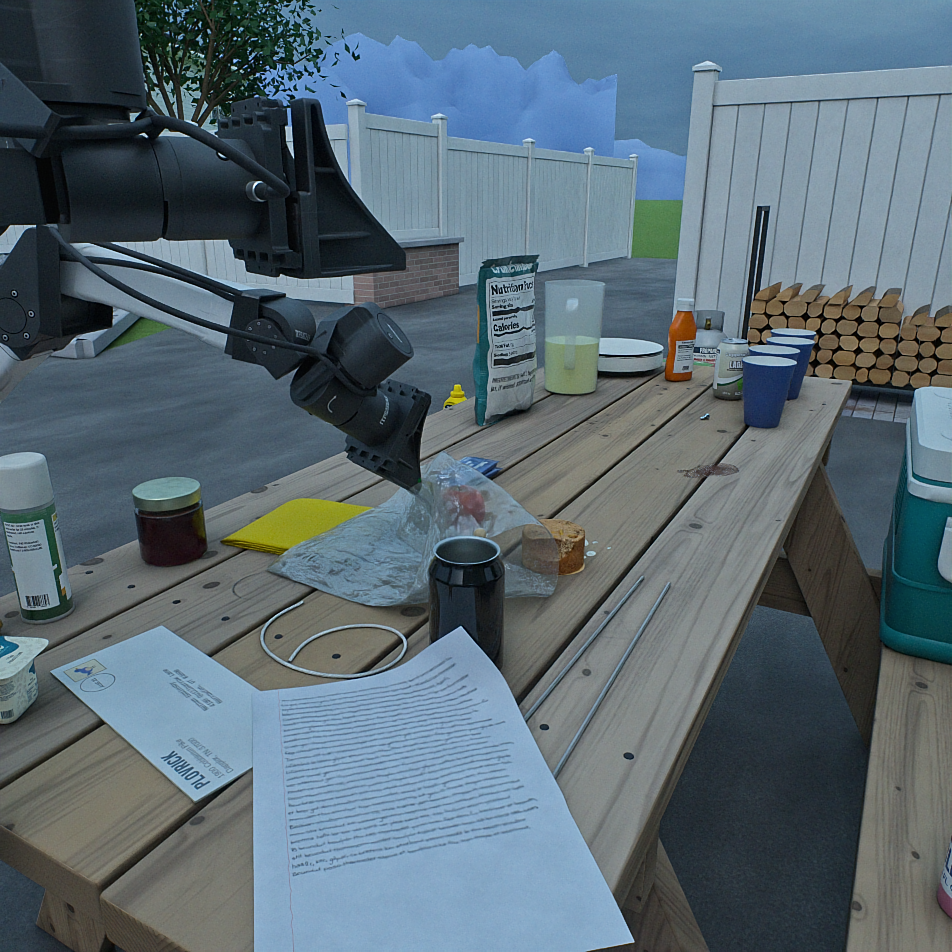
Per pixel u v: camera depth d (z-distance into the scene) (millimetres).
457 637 657
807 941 1280
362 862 499
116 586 852
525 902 472
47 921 1274
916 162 4537
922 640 1273
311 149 453
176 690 670
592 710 644
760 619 2256
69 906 1217
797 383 1642
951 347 4315
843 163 4713
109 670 698
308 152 453
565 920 460
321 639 752
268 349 743
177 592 840
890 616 1302
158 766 581
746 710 1855
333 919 460
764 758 1696
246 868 496
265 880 486
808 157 4792
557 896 476
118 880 487
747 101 4854
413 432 843
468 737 613
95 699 658
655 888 647
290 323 742
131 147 420
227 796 555
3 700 616
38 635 757
